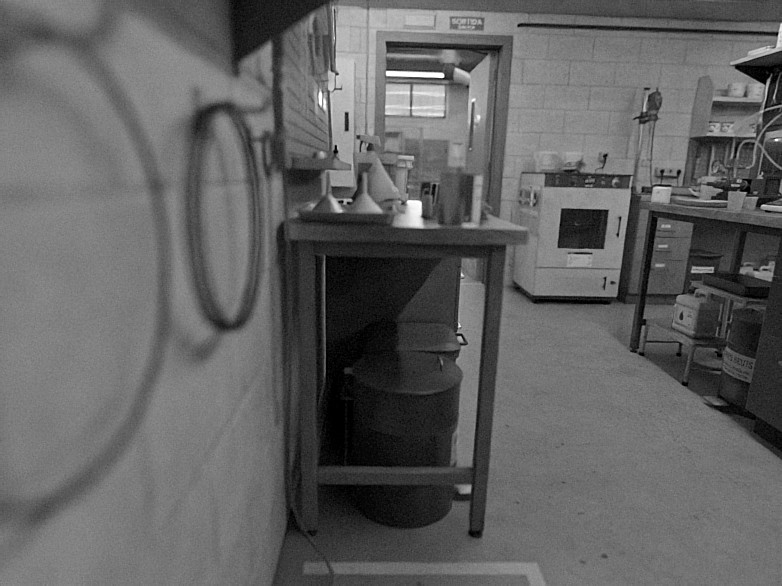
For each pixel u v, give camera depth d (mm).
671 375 2735
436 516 1528
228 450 863
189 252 575
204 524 745
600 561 1394
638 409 2321
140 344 529
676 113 4476
